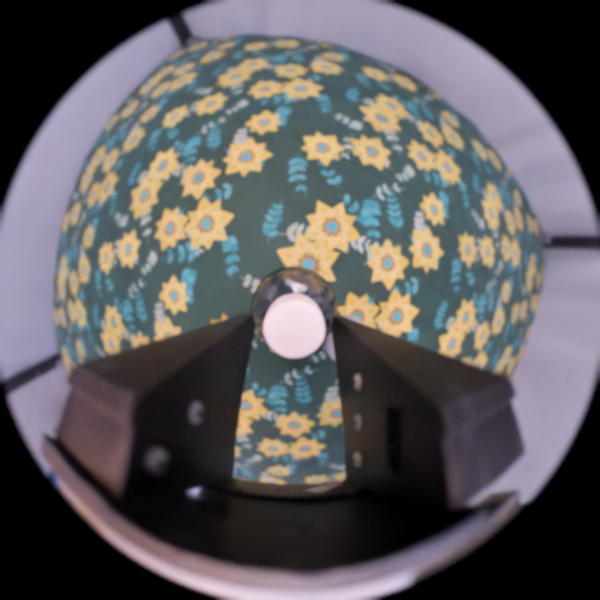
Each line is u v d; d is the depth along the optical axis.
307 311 0.081
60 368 0.205
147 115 0.155
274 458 0.259
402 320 0.224
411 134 0.181
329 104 0.173
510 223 0.203
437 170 0.191
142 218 0.192
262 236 0.204
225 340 0.062
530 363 0.220
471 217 0.203
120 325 0.215
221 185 0.192
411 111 0.171
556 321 0.158
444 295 0.220
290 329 0.082
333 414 0.243
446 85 0.118
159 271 0.205
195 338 0.052
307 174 0.193
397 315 0.222
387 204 0.201
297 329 0.082
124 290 0.207
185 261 0.205
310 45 0.134
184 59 0.120
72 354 0.223
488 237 0.208
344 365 0.078
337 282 0.214
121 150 0.165
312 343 0.083
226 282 0.211
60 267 0.189
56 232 0.166
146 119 0.157
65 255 0.187
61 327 0.211
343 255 0.209
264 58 0.144
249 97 0.167
